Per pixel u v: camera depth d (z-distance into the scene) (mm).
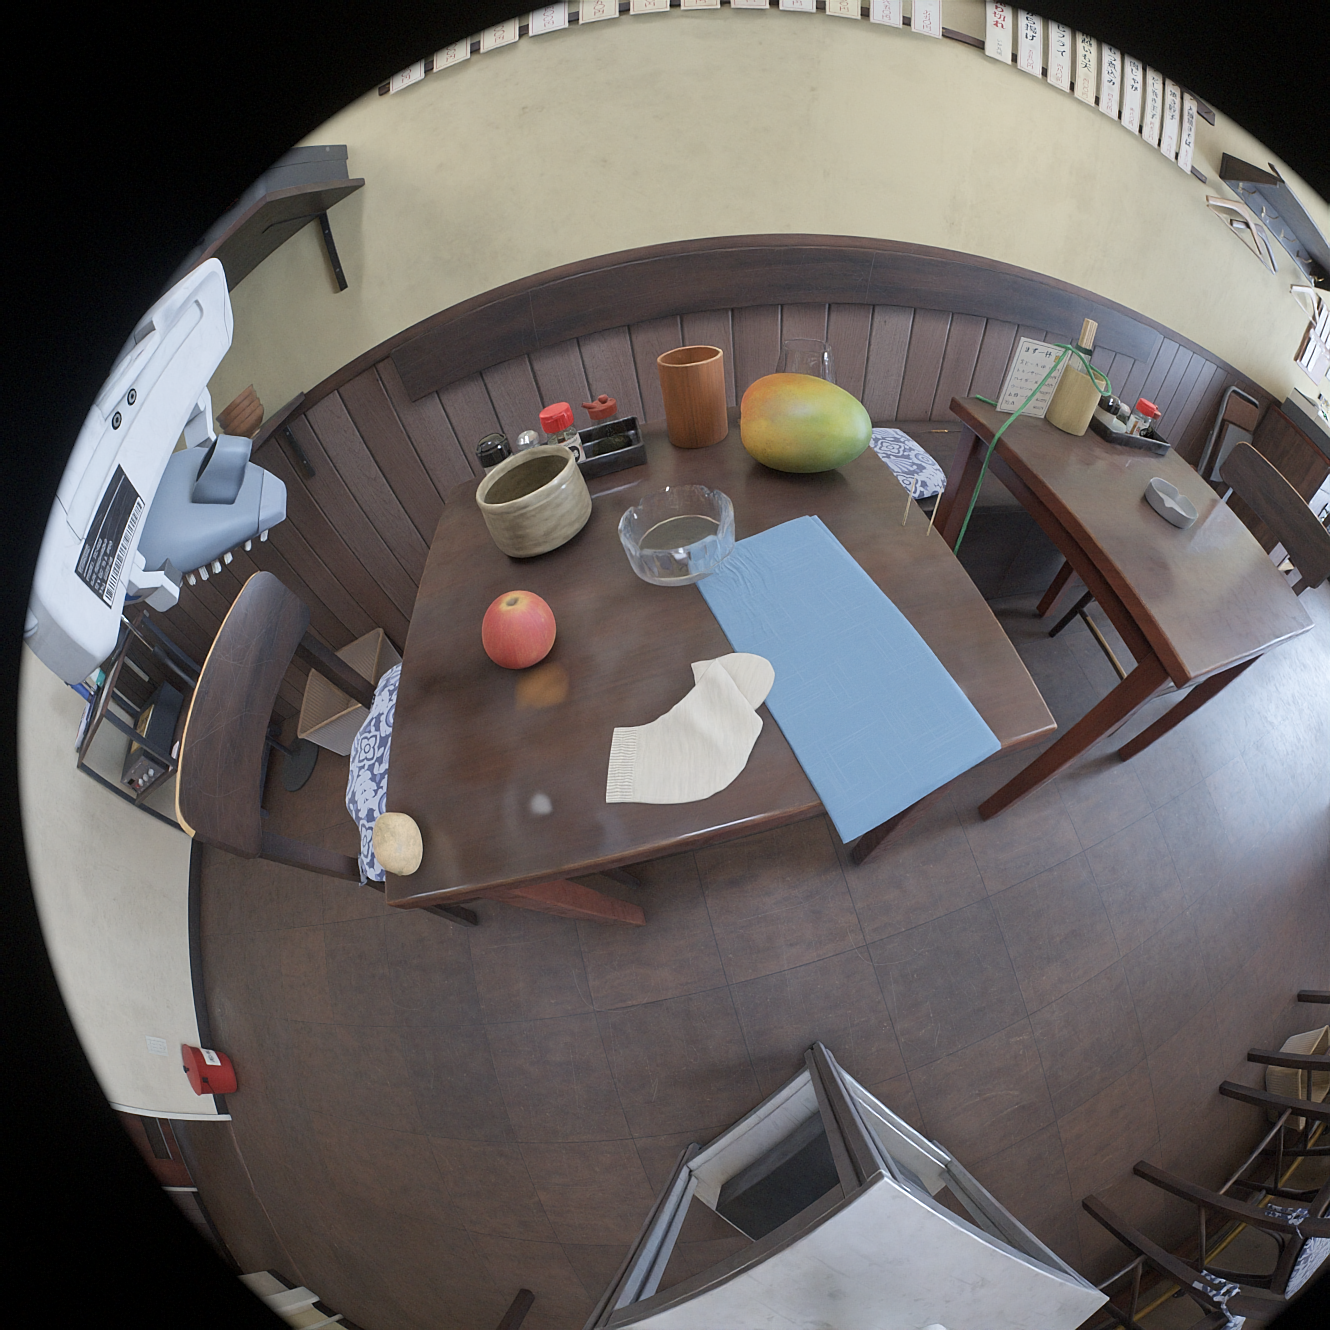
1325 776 1061
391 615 1061
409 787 329
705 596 410
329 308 303
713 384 453
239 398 254
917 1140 626
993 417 603
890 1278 198
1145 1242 330
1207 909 902
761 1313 180
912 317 775
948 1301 176
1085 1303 136
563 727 354
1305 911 842
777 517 461
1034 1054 793
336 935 849
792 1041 833
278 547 664
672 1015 852
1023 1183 643
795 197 476
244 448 77
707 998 870
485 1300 391
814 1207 266
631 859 324
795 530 446
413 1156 605
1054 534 583
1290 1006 708
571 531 428
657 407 870
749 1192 508
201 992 592
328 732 952
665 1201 466
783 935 931
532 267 478
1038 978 871
